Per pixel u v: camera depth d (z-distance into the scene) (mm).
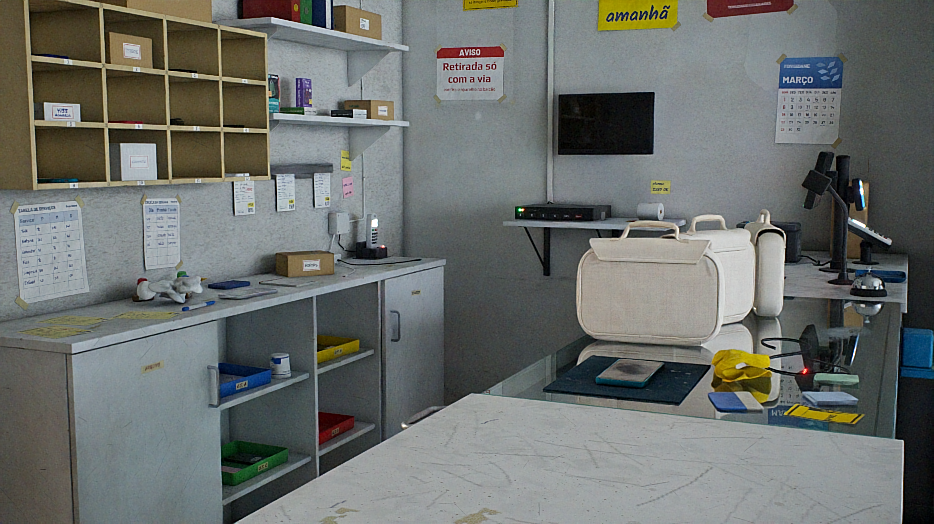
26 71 2071
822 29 3396
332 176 3629
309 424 2982
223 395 2656
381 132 3658
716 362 1518
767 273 2014
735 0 3505
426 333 3598
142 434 2266
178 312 2452
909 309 3373
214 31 2633
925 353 2387
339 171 3672
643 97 3603
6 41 2086
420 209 4116
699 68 3583
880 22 3319
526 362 3987
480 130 3967
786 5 3436
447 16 3976
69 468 2095
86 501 2118
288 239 3388
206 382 2467
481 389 4084
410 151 4108
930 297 3341
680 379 1487
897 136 3333
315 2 3159
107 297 2629
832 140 3418
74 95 2302
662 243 1743
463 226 4042
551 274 3903
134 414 2239
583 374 1521
